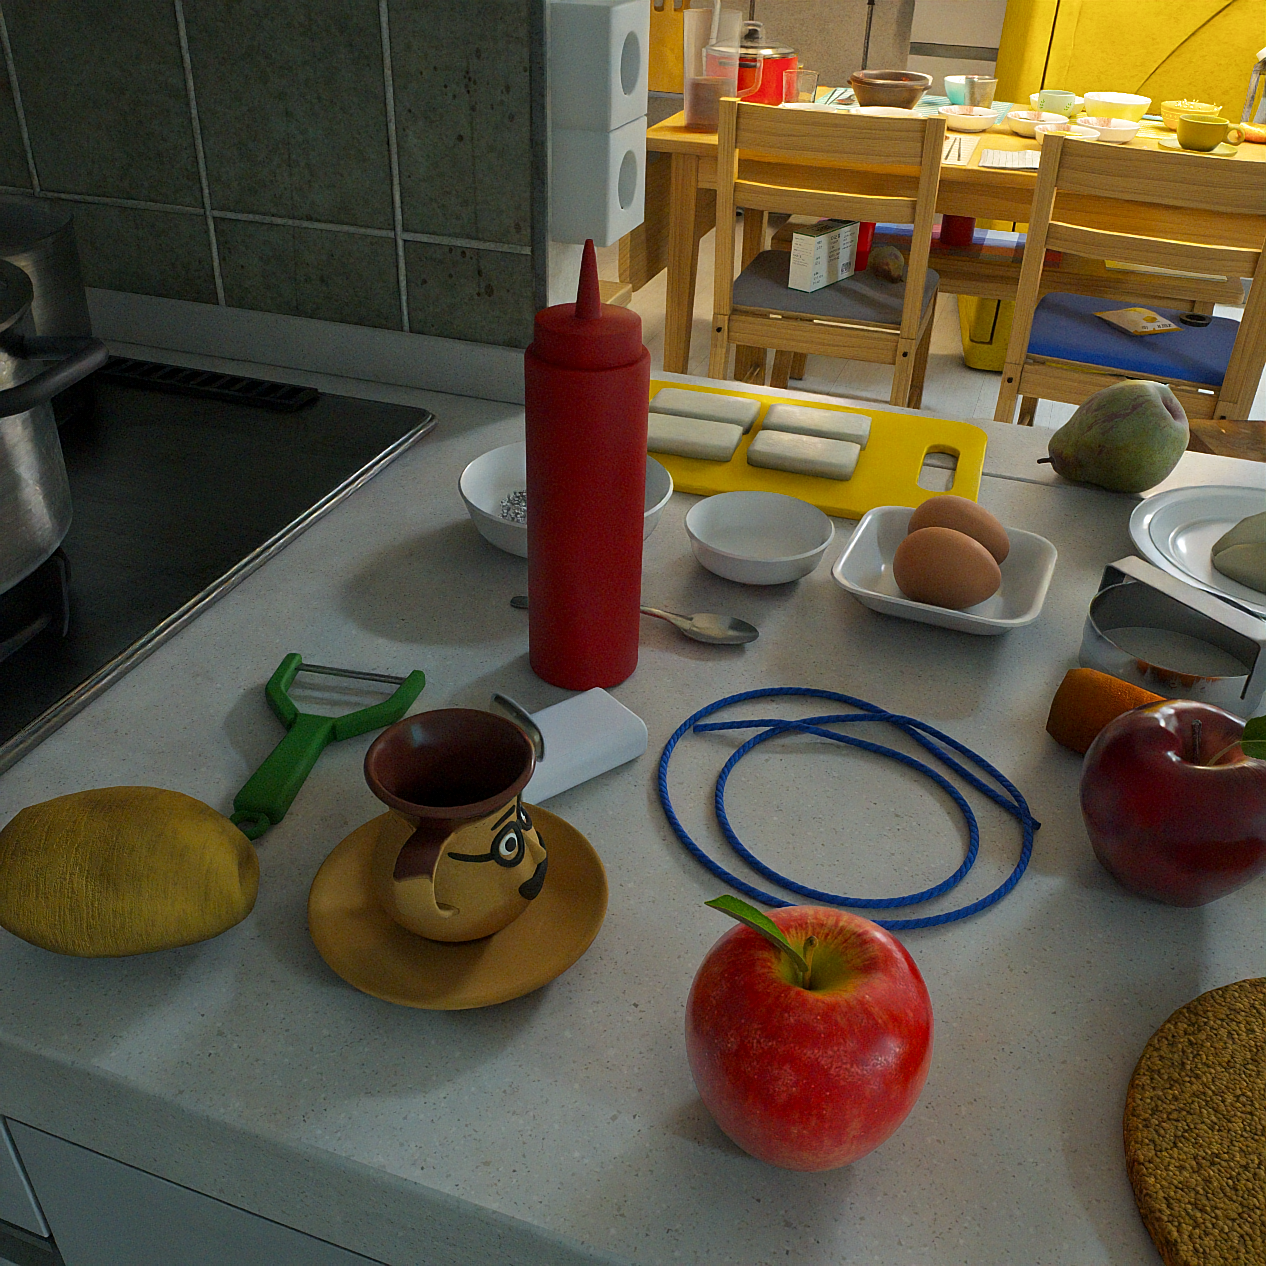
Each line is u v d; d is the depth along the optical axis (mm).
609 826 517
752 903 481
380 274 902
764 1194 376
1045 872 500
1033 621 618
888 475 801
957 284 2862
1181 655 639
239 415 857
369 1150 386
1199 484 818
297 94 852
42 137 940
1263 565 681
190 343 977
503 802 413
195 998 435
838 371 3422
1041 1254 361
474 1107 400
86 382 830
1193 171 1969
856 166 2290
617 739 539
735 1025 353
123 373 904
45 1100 429
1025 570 686
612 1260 358
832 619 662
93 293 985
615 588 572
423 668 613
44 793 526
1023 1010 439
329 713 580
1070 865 503
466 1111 399
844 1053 343
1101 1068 418
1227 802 436
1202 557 716
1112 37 2963
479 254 867
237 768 544
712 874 495
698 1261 357
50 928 418
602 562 561
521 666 617
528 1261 373
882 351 2443
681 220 2516
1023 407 2723
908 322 2387
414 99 825
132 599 647
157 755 550
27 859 423
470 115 818
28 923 419
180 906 421
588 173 824
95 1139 431
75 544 696
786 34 4584
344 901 466
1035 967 456
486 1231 372
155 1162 424
